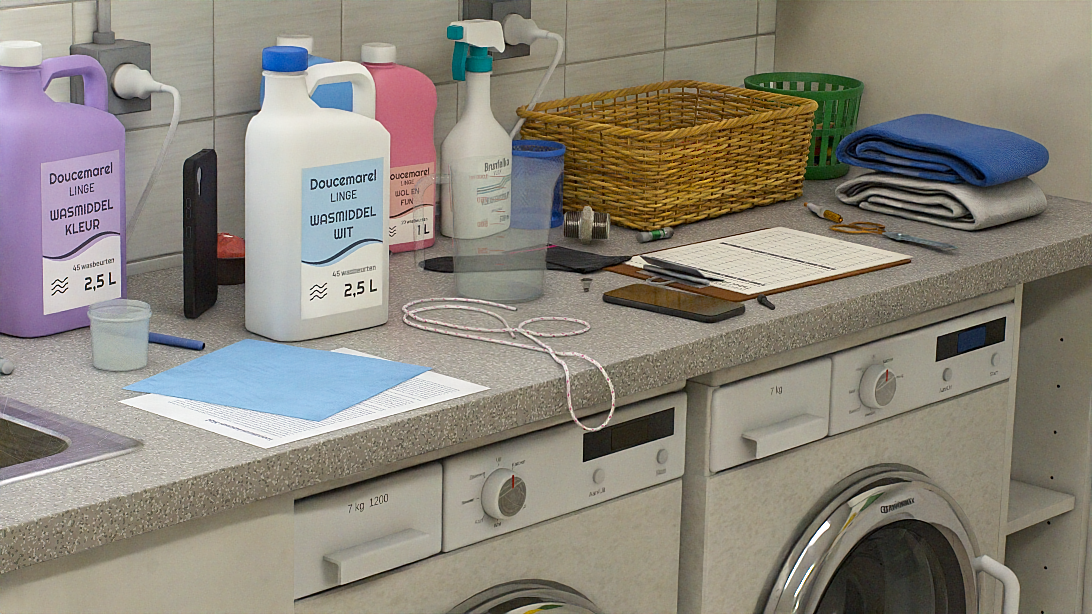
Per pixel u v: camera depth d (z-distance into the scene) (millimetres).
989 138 3576
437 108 3536
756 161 3583
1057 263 3478
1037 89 3744
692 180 3489
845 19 3938
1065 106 3719
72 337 2911
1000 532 3610
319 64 2916
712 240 3415
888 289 3214
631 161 3442
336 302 2935
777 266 3289
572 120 3489
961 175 3525
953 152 3521
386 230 2968
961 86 3825
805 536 3246
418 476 2781
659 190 3447
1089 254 3531
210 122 3259
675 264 3197
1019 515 3671
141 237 3213
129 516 2417
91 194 2923
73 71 2915
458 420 2708
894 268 3312
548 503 2939
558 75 3694
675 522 3114
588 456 2973
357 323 2961
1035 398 3777
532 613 2890
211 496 2484
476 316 3040
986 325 3471
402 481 2766
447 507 2824
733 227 3509
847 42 3942
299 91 2876
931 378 3402
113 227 2956
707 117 3788
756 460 3180
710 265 3285
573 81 3719
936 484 3402
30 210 2867
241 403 2682
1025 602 3843
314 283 2910
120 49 3074
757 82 3891
